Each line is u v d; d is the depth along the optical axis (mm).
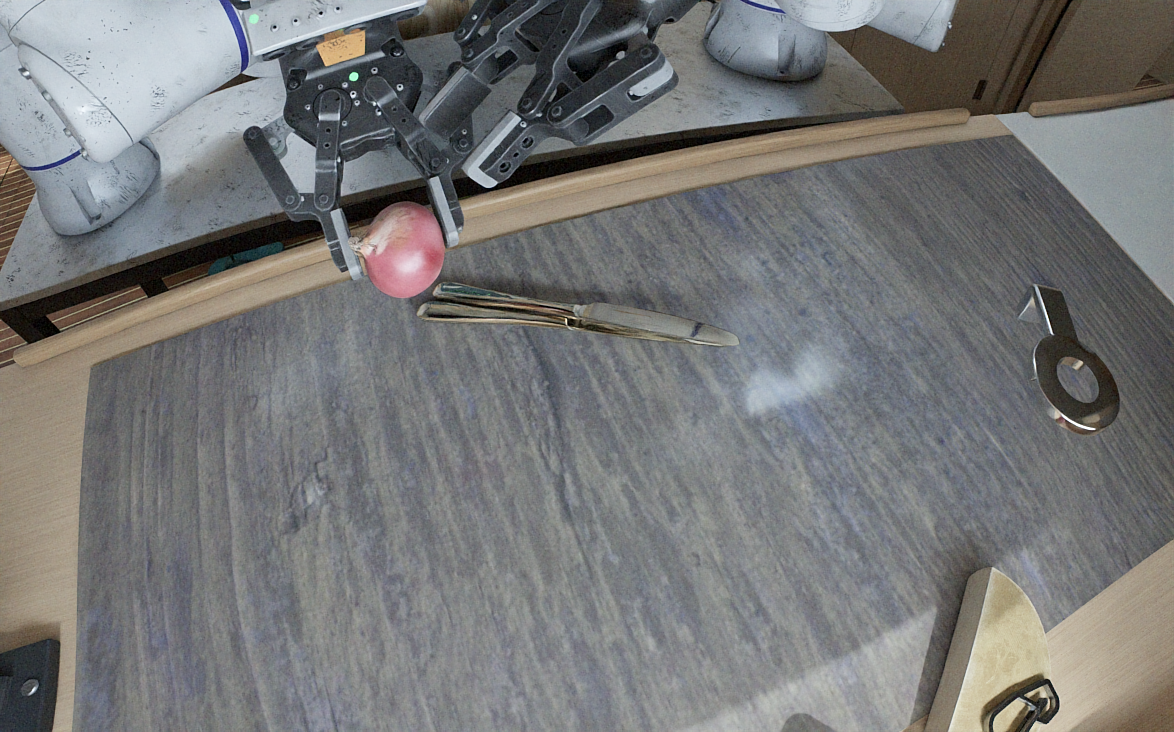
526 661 353
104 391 450
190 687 330
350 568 381
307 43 275
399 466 421
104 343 481
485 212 550
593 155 814
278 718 325
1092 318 498
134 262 707
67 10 315
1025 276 524
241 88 910
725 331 460
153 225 733
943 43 737
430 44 952
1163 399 448
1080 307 505
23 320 702
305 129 330
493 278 512
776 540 394
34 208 772
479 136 806
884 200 572
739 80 890
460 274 514
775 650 355
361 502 406
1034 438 430
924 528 395
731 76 895
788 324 488
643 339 475
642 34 276
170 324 492
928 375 462
